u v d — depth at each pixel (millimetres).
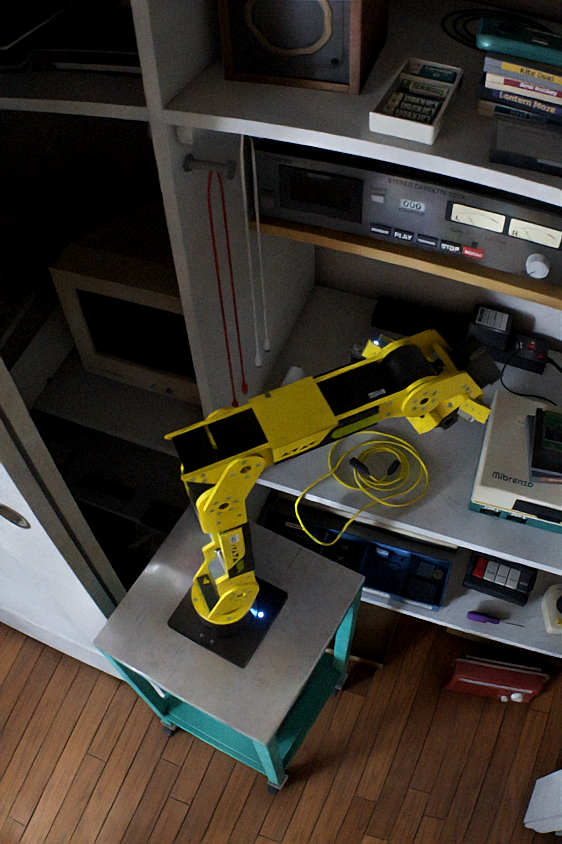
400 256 917
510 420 1145
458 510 1146
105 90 699
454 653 1770
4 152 1454
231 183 892
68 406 1296
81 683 1751
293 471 1201
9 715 1693
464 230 858
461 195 817
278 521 1496
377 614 1843
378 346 928
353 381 782
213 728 1476
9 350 1211
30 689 1738
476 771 1579
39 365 1270
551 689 1688
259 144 884
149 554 1962
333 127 630
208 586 1040
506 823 1489
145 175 1377
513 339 1310
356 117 641
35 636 1766
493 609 1408
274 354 1316
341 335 1370
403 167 846
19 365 1207
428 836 1488
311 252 1358
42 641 1785
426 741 1636
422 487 1174
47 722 1685
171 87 665
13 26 760
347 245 937
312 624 1107
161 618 1119
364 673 1753
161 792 1580
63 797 1565
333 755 1629
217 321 993
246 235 915
